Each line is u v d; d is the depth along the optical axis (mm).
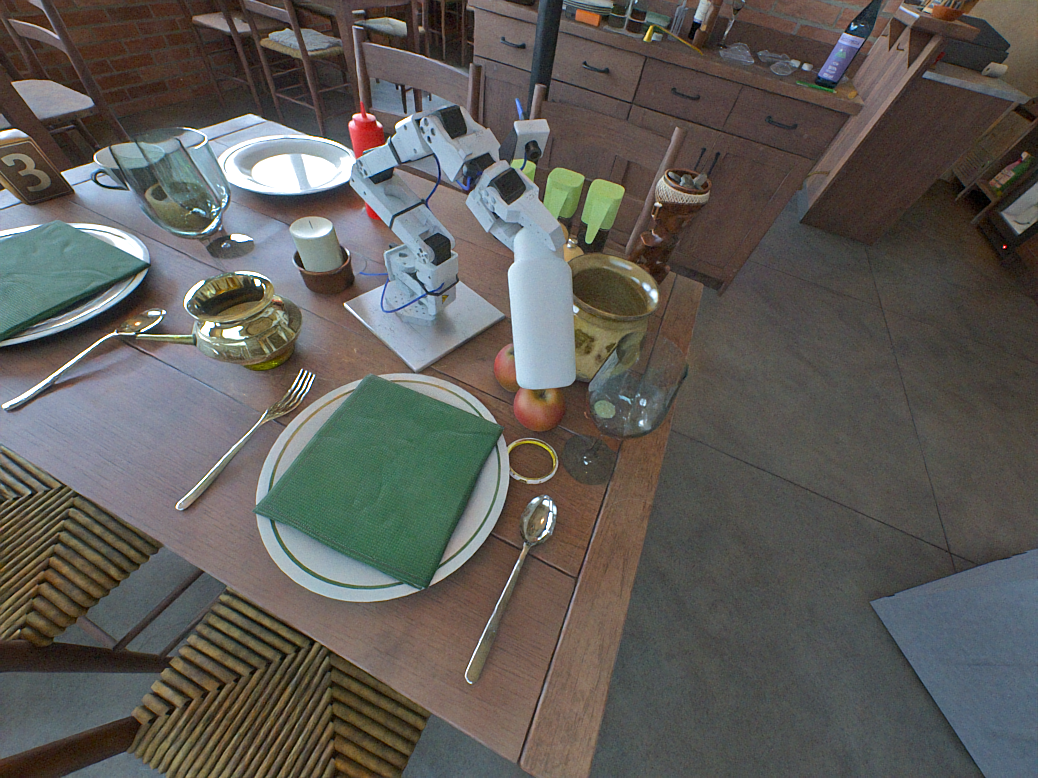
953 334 2137
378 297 598
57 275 509
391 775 495
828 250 2545
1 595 550
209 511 389
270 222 691
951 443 1622
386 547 364
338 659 553
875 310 2176
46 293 488
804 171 1506
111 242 576
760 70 1403
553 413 453
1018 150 3171
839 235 2706
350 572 356
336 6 2088
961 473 1529
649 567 1138
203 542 371
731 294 2072
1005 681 878
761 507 1312
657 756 883
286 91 2890
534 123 388
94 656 613
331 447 418
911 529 1341
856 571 1220
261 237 662
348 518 375
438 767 822
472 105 933
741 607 1106
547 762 311
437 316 590
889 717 993
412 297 587
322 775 485
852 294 2246
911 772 930
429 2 3919
